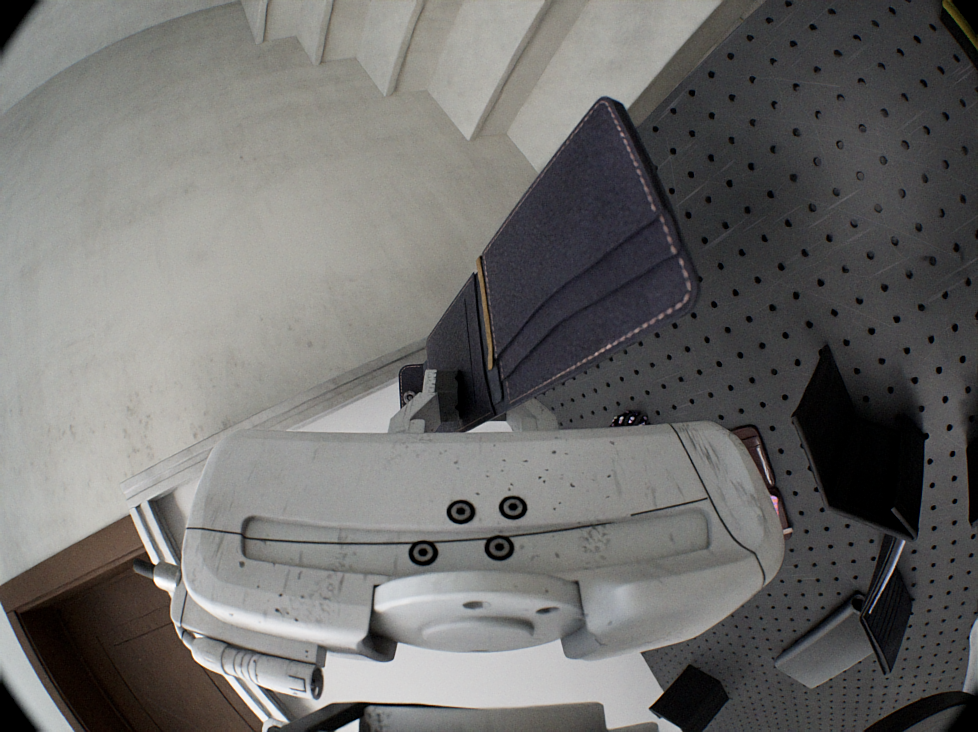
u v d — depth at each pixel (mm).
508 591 81
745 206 258
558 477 123
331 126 975
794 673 305
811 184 205
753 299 285
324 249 845
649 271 80
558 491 119
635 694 614
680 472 123
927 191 125
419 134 1083
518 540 108
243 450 125
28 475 383
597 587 91
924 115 99
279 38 1045
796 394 278
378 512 111
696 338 348
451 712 58
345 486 118
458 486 120
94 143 638
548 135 1103
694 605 80
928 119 97
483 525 109
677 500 114
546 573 98
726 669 452
